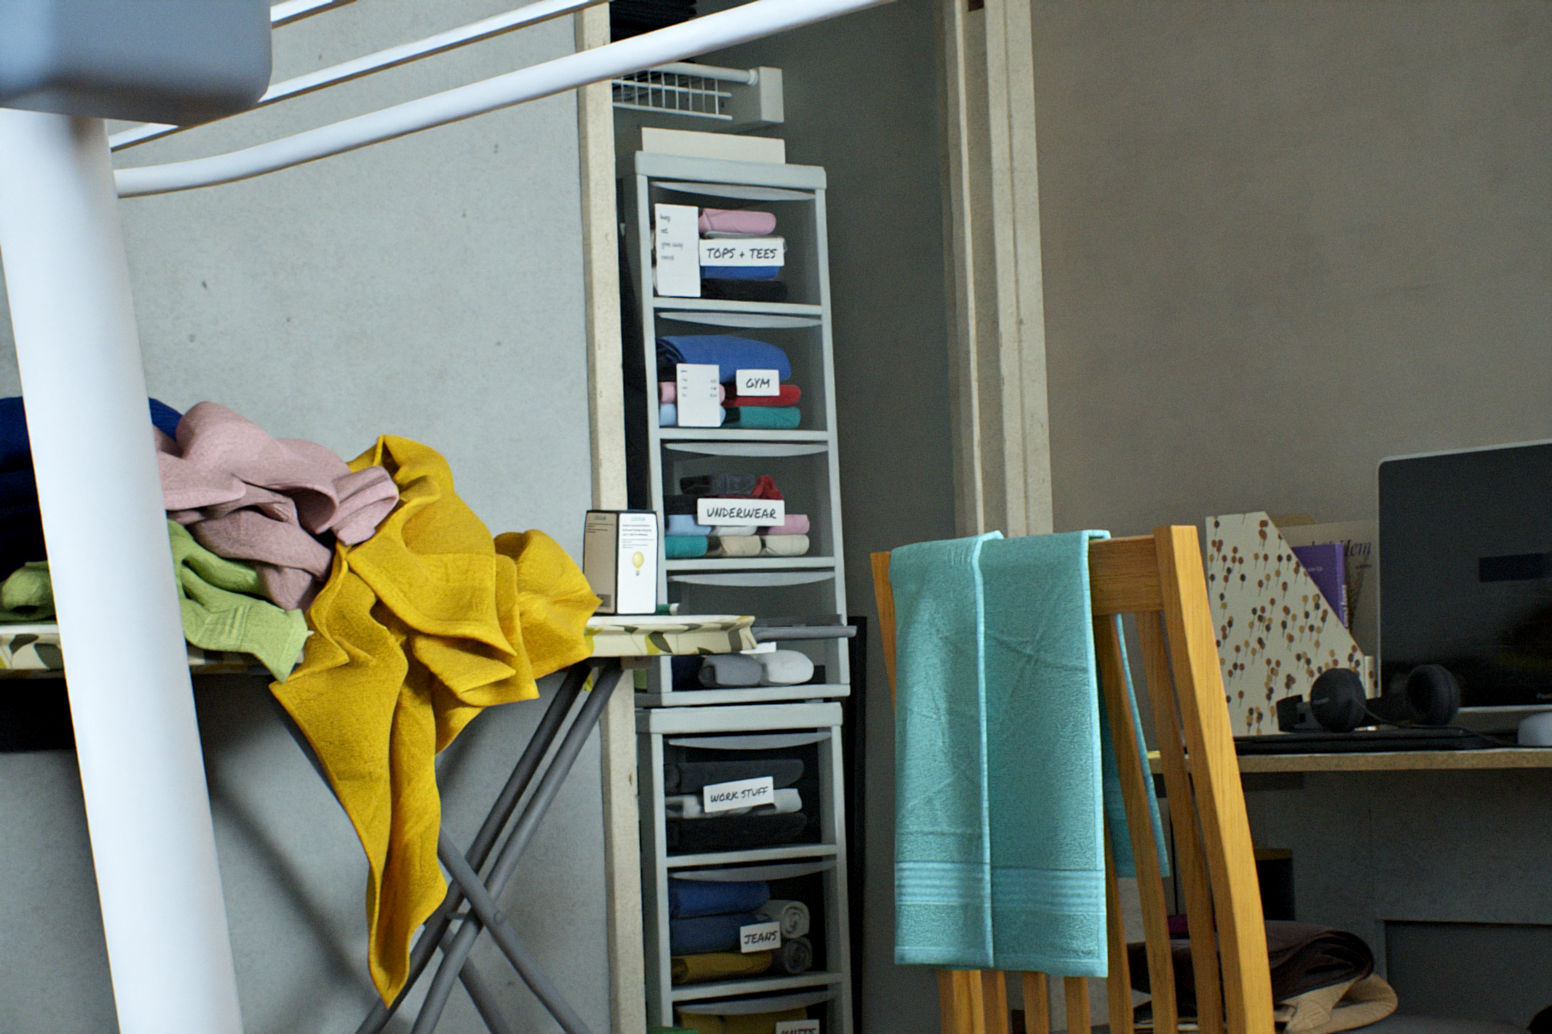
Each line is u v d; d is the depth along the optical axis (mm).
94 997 3633
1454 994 4118
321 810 3842
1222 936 3211
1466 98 4118
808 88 4989
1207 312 4436
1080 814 3253
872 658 4869
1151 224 4514
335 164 3919
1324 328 4285
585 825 4093
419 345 3980
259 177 3848
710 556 4655
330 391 3892
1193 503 4452
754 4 778
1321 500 4285
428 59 4019
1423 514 4029
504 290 4069
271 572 3342
